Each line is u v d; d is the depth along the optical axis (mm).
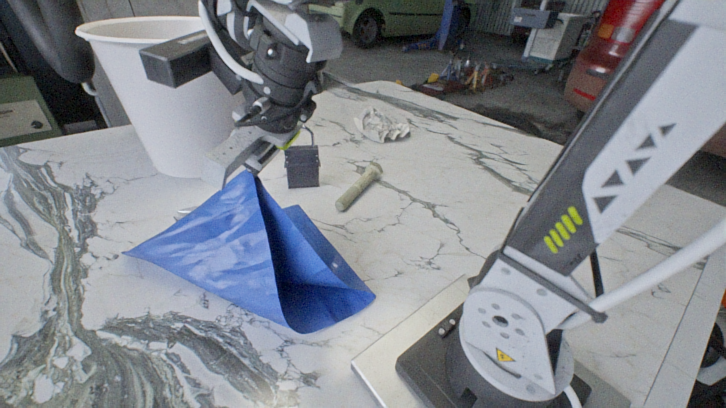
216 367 338
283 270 407
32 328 363
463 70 4024
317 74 301
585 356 370
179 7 1162
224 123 598
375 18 5282
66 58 796
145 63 257
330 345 365
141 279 427
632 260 505
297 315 393
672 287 463
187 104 538
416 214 575
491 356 263
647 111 130
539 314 214
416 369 315
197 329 373
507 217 581
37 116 1628
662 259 511
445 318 364
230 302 405
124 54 476
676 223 592
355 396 322
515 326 225
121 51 473
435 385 304
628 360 368
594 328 401
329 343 367
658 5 1683
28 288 407
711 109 119
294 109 265
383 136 802
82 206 545
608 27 1934
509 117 2559
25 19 855
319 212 565
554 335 257
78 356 341
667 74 121
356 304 410
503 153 798
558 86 4096
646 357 372
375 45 5817
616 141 140
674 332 402
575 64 2129
